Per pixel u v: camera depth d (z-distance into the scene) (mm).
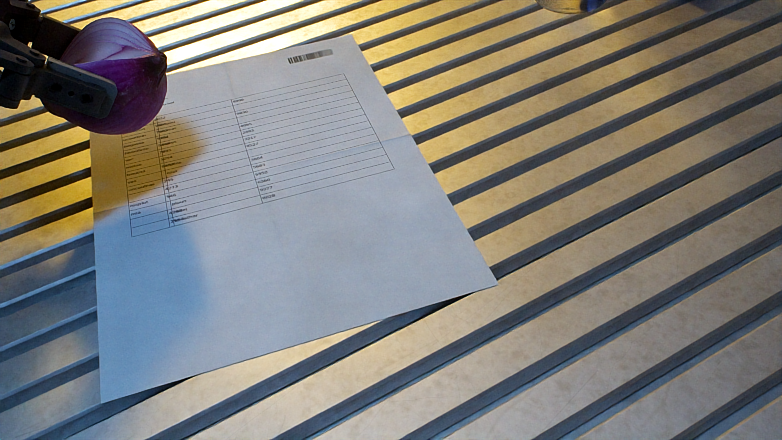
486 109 532
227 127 532
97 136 535
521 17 618
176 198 479
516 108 526
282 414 357
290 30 638
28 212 479
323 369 375
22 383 381
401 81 563
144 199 480
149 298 417
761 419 339
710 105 512
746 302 387
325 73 576
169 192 484
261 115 540
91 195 487
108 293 422
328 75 574
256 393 373
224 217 462
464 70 566
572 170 473
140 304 414
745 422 338
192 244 447
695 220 437
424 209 455
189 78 584
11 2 451
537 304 400
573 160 480
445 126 520
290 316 401
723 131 491
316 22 647
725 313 383
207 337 394
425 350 379
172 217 466
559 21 612
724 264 414
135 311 411
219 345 390
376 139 510
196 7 671
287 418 355
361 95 551
